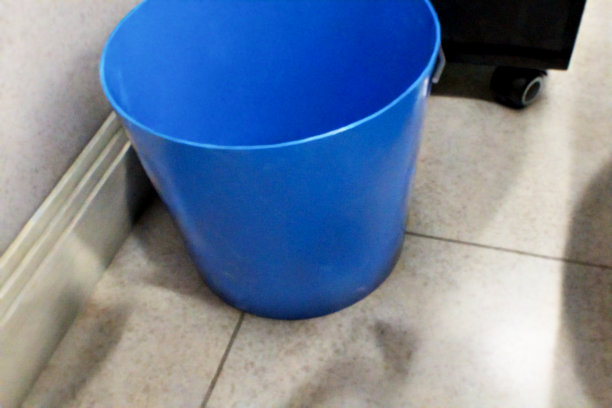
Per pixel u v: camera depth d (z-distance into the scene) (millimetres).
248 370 605
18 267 580
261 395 587
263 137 754
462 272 655
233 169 452
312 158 447
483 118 805
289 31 663
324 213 502
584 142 760
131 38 572
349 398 577
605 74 837
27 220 593
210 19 635
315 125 745
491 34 730
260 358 613
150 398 596
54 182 620
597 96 811
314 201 486
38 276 595
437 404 565
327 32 654
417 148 542
